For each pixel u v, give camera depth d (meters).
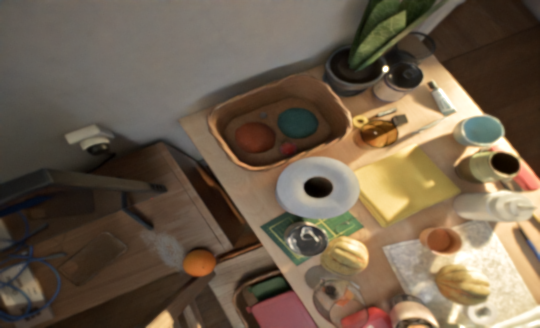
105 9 0.348
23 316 0.749
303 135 0.712
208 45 0.502
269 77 0.743
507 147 0.771
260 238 0.728
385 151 0.765
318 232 0.637
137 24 0.391
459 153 0.767
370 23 0.510
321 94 0.709
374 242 0.730
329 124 0.756
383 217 0.729
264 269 0.990
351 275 0.664
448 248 0.712
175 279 1.414
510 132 1.545
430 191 0.726
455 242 0.705
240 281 0.983
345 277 0.717
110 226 0.805
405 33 0.512
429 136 0.773
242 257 0.995
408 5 0.507
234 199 0.742
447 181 0.736
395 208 0.732
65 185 0.375
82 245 0.797
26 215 0.439
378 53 0.586
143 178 0.826
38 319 0.758
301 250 0.631
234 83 0.695
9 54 0.356
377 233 0.734
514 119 1.556
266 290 0.918
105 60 0.436
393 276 0.719
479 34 1.627
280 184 0.518
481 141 0.751
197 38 0.471
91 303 0.775
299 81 0.696
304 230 0.635
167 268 0.791
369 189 0.739
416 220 0.740
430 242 0.722
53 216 0.517
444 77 0.798
